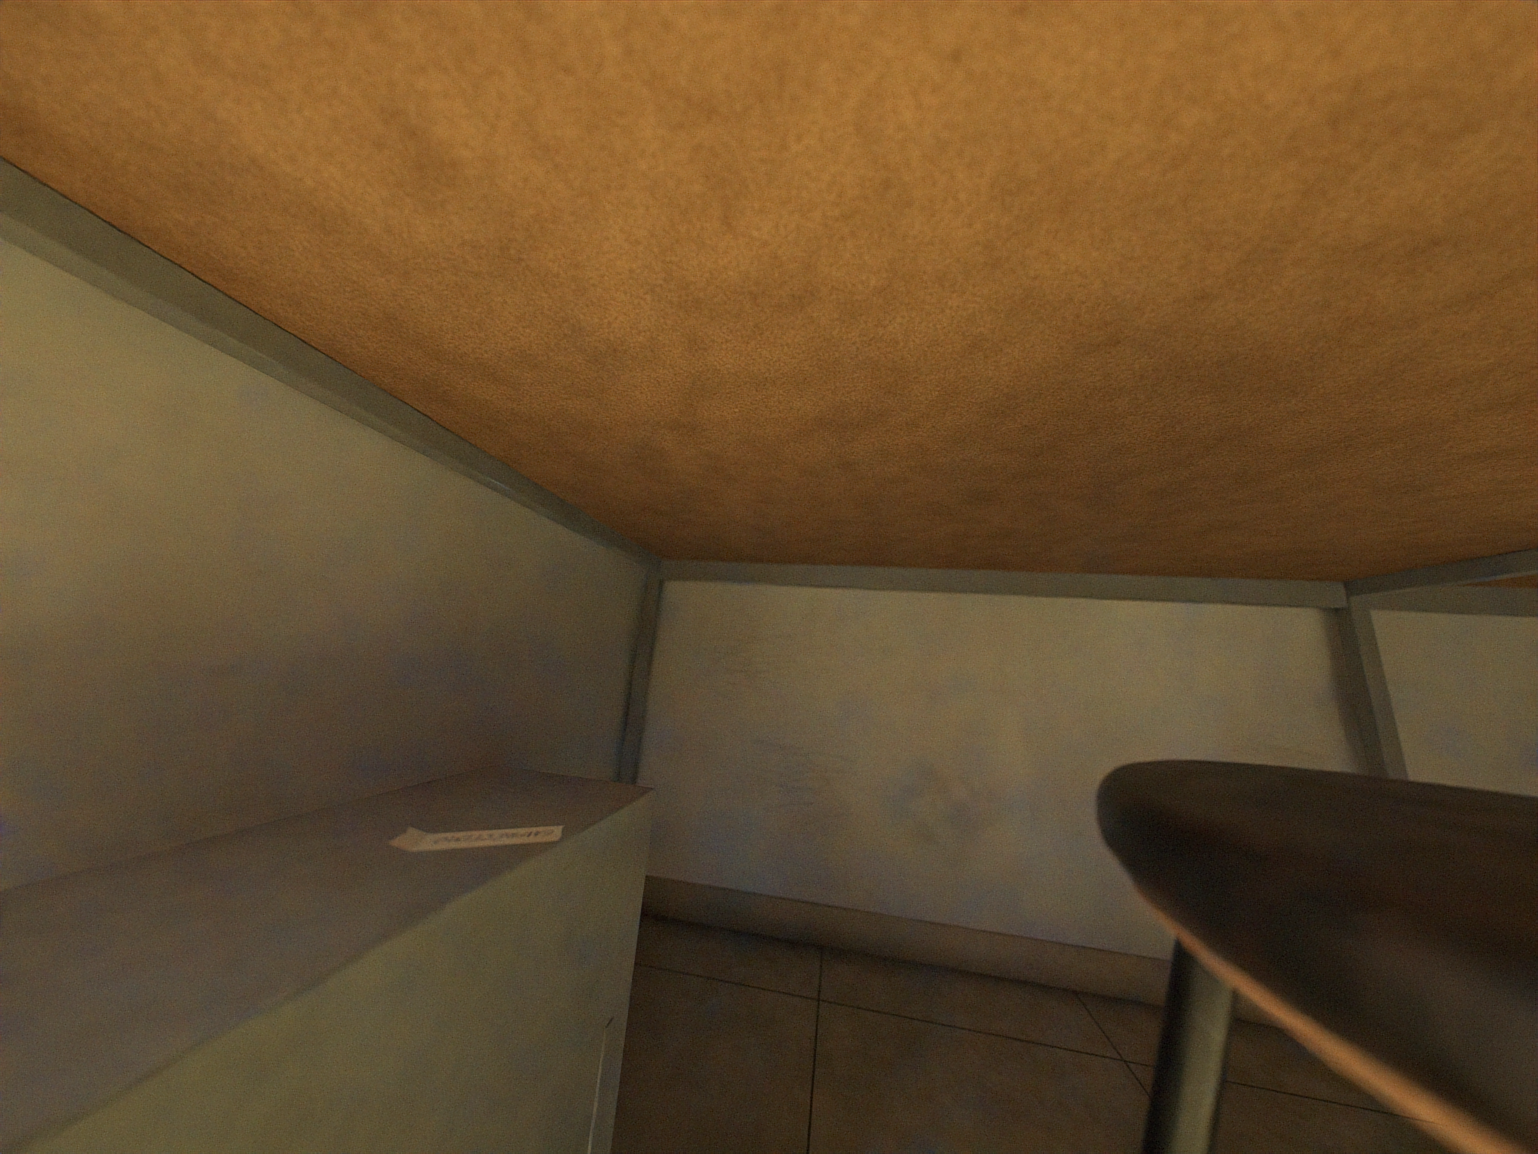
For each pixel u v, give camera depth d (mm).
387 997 164
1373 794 167
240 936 158
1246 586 784
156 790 291
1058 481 465
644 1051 554
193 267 266
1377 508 474
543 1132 249
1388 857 102
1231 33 142
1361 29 140
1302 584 771
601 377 345
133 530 277
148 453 282
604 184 202
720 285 252
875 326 274
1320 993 88
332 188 213
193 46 164
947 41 149
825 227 215
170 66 171
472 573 530
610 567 839
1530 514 462
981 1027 631
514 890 223
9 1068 107
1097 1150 475
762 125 176
